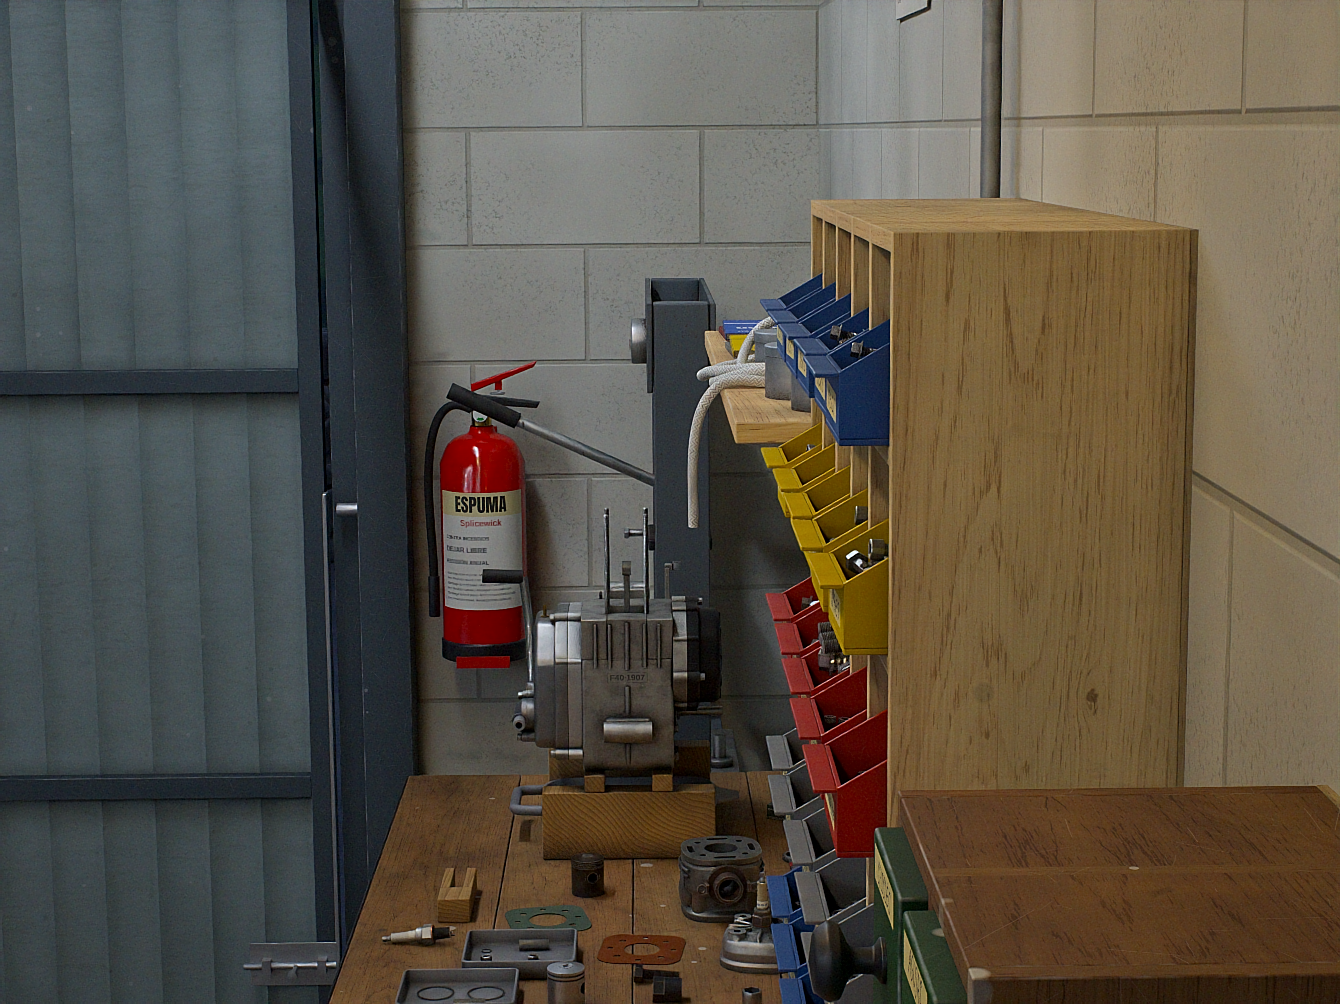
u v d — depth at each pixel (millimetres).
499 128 4016
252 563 4173
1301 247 1103
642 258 4053
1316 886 927
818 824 1724
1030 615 1337
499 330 4068
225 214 4087
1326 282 1064
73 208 4075
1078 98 1656
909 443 1321
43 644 4193
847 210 1657
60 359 4121
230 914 4279
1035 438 1322
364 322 3963
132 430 4142
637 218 4043
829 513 1566
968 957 851
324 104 4005
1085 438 1322
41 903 4271
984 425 1320
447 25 3988
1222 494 1258
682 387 3405
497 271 4053
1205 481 1295
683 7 3990
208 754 4228
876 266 1427
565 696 2970
